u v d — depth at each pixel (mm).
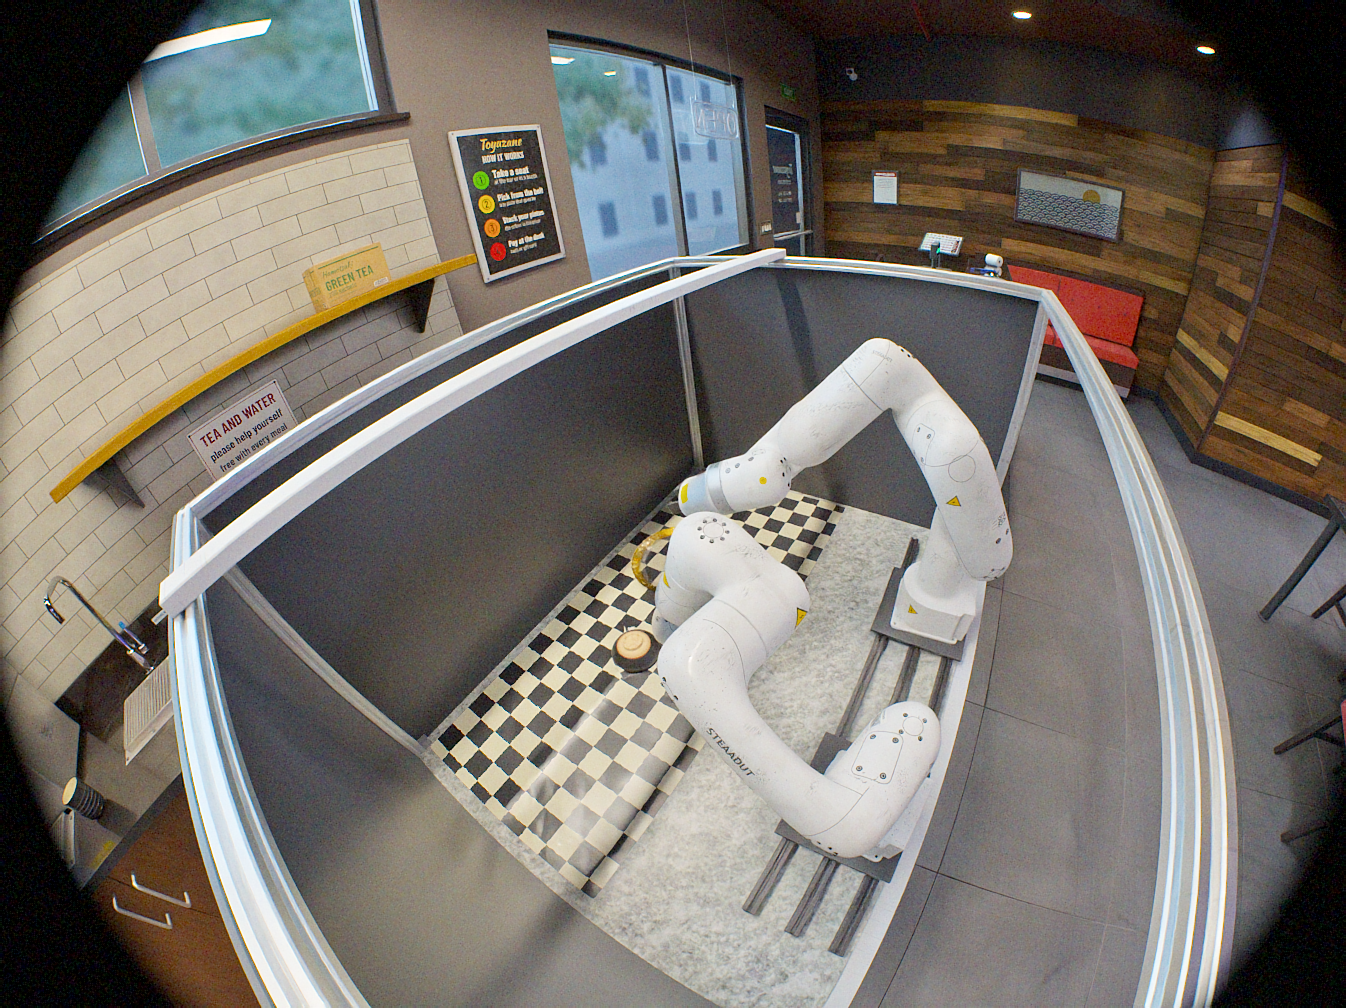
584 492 921
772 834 548
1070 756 1077
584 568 988
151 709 525
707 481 624
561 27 1114
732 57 1944
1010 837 951
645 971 371
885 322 765
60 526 446
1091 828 879
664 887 503
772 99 2437
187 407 710
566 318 741
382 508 556
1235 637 1142
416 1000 103
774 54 2258
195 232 574
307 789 202
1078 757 1065
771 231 2991
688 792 613
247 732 184
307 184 768
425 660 677
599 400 879
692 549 443
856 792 324
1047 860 860
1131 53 1284
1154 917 58
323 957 73
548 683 788
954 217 3106
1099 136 1921
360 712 557
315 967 66
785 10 2012
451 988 129
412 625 642
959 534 493
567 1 1061
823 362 891
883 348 468
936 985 692
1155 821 803
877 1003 694
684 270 926
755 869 511
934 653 736
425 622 663
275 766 186
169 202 484
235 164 582
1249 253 1257
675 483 1215
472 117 1068
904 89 2574
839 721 671
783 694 725
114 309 465
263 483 401
